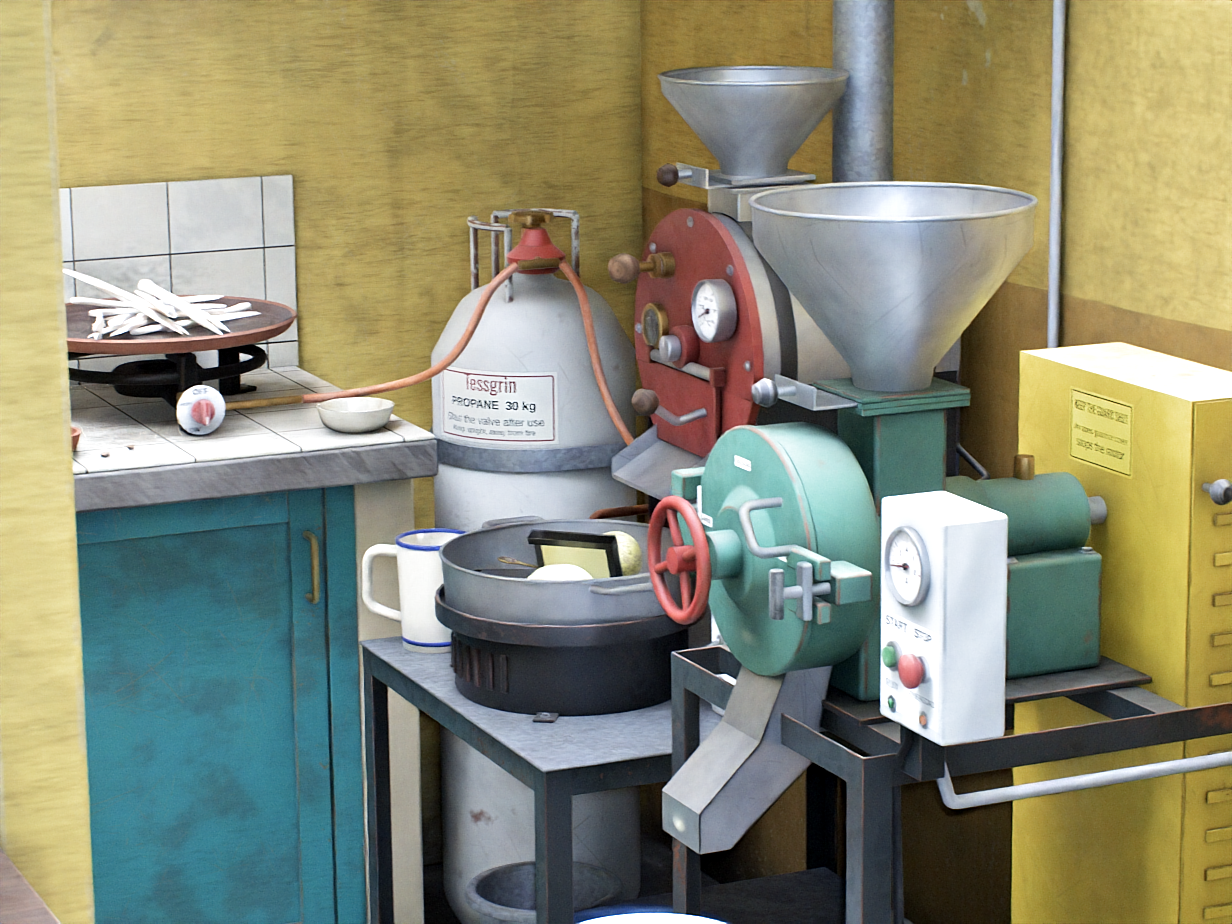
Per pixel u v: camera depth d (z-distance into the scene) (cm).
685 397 405.2
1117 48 379.8
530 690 391.9
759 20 466.0
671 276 407.7
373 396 497.5
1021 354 366.7
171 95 474.7
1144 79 375.2
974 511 309.8
